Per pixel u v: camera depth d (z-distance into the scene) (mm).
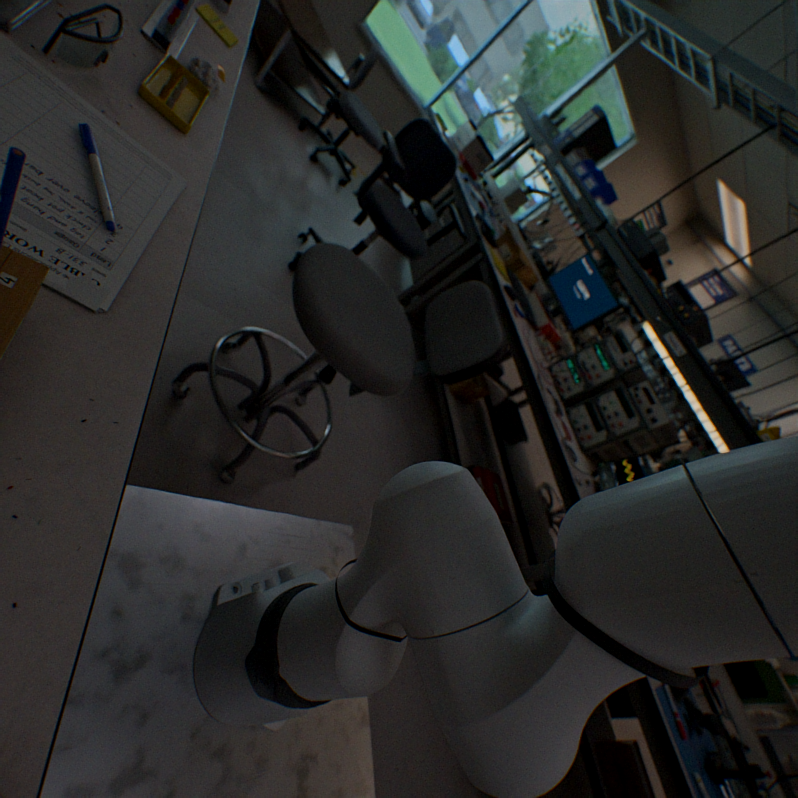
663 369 2043
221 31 842
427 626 301
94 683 392
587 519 260
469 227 2495
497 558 311
